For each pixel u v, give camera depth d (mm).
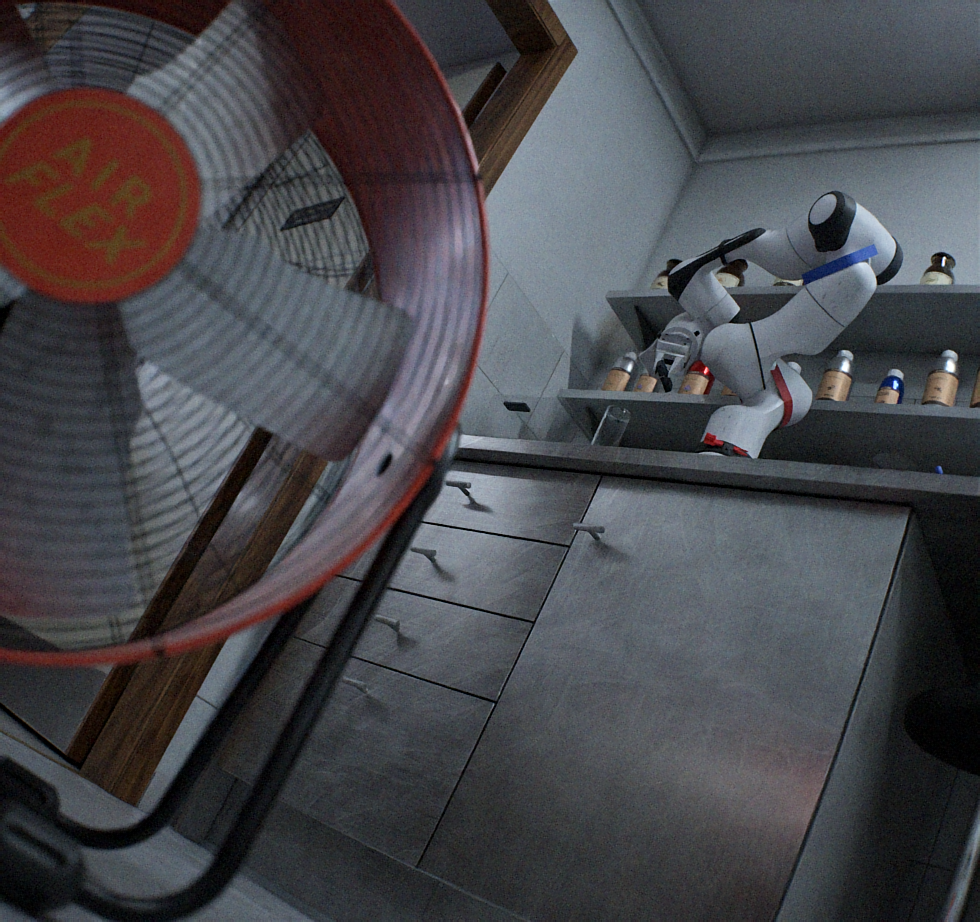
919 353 2200
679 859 1220
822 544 1386
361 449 957
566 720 1446
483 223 806
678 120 2994
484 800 1436
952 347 2127
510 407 2109
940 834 1566
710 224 2883
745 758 1258
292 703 1774
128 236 661
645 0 2794
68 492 712
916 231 2422
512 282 2477
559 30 2536
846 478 1381
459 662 1624
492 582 1691
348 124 950
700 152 3127
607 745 1383
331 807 1580
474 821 1422
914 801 1527
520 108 2441
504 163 2411
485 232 805
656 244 2962
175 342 790
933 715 1222
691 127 3081
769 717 1274
